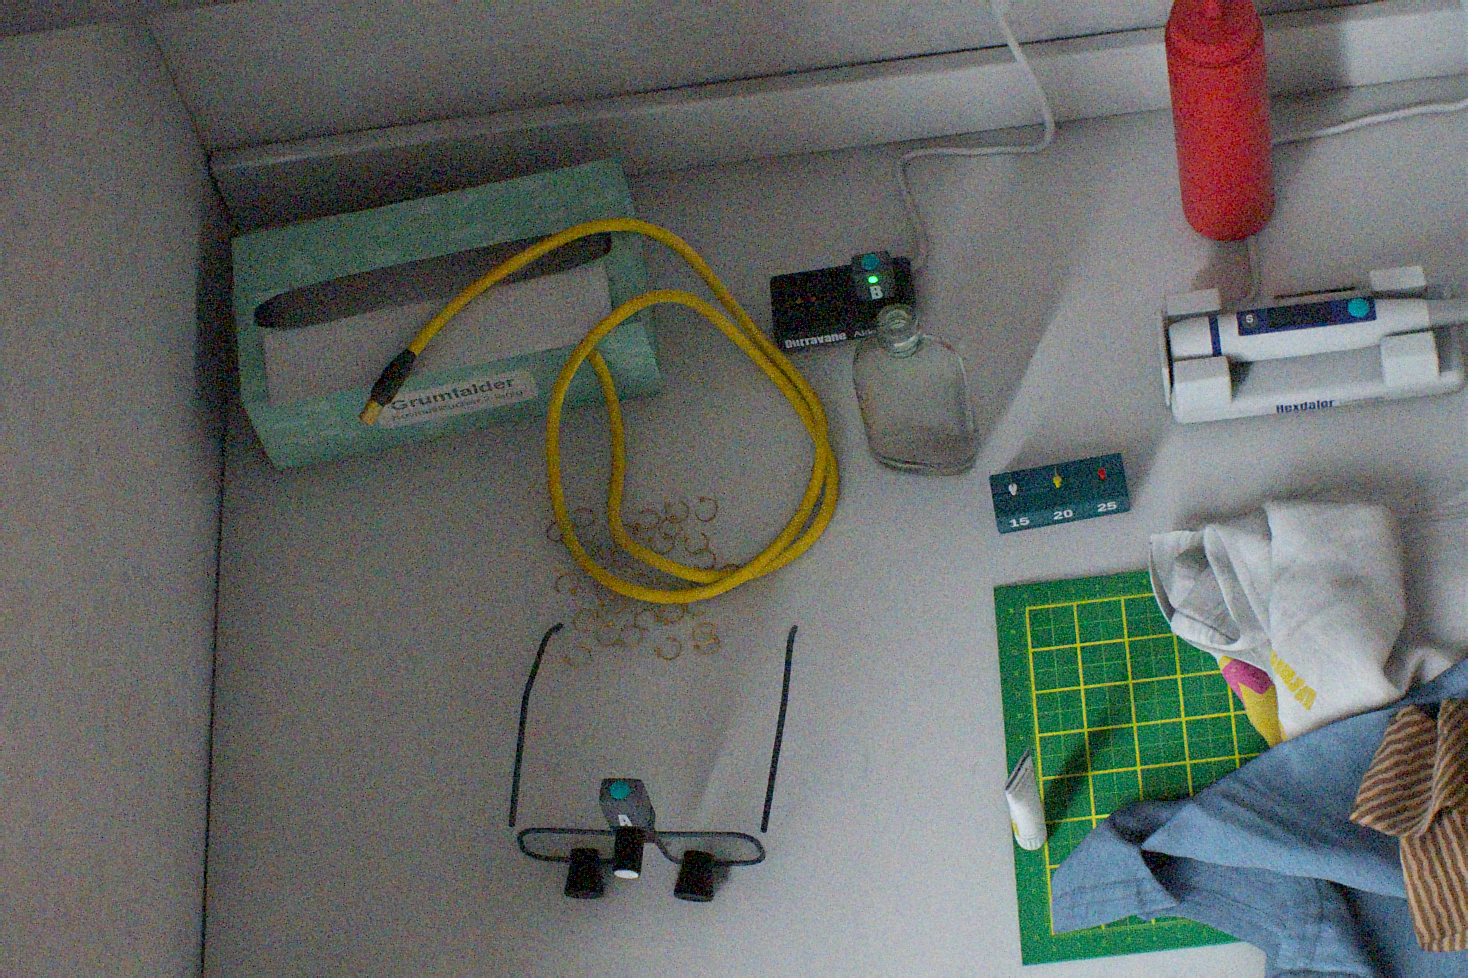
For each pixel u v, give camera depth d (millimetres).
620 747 1999
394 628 2062
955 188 2152
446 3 2082
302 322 2122
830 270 2115
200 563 2071
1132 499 2024
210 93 2142
